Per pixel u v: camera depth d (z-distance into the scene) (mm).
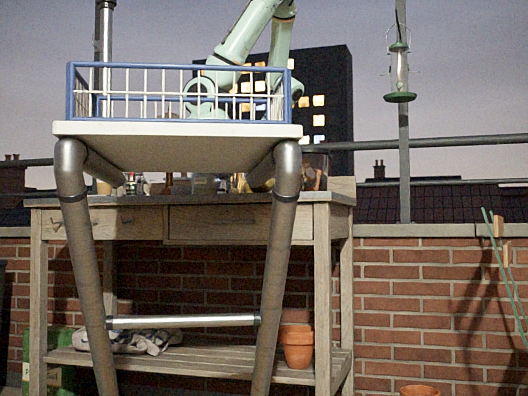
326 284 1626
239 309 2255
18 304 2596
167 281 2361
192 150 1212
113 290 2382
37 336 1932
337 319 2130
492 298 1963
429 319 2026
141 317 1297
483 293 1973
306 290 2173
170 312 2350
